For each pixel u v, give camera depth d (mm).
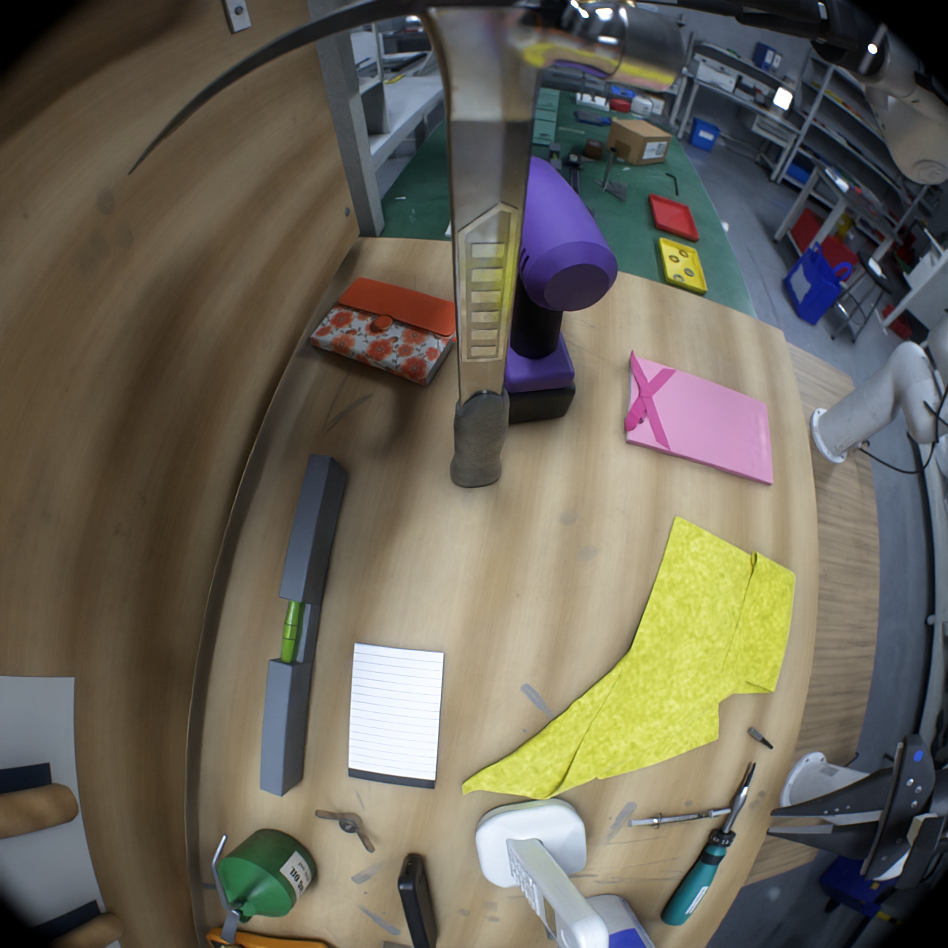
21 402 100
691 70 1612
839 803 128
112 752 155
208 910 188
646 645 298
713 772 260
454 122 78
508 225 117
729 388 393
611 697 286
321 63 249
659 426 366
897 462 1262
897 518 1161
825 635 456
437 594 328
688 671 290
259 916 198
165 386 212
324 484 314
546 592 327
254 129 189
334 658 310
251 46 125
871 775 119
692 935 173
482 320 165
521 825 233
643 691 288
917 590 1024
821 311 1428
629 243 544
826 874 544
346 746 284
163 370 206
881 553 1113
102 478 169
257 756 276
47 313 102
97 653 162
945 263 761
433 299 408
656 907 203
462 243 123
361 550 341
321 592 324
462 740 287
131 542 200
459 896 228
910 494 1199
